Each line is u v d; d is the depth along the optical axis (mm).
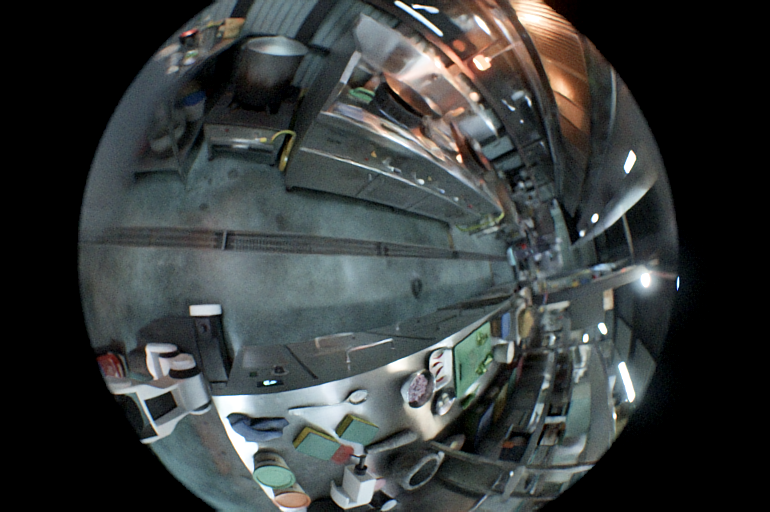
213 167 925
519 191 2979
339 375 419
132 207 431
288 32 635
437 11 1115
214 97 734
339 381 388
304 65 1063
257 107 848
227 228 963
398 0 953
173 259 678
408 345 749
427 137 1189
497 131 2034
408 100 1083
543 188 5790
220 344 665
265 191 1175
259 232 1103
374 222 1724
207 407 293
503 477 1219
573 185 2203
